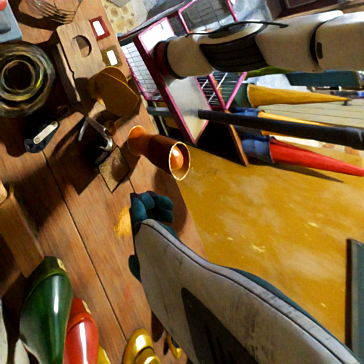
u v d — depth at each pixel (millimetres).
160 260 104
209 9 1241
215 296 80
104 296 340
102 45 443
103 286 343
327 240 623
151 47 498
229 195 895
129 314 358
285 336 62
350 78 3076
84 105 277
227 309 75
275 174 899
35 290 244
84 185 359
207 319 78
